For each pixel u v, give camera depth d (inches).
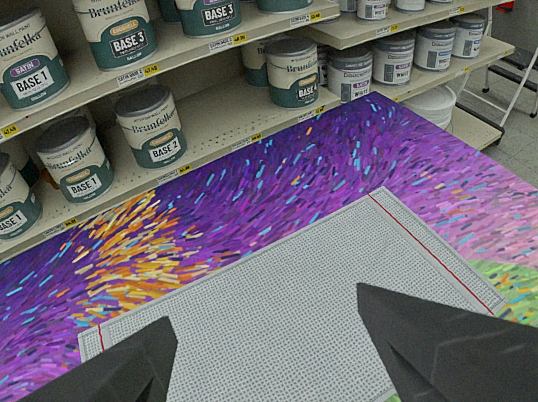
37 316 23.06
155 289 23.78
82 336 21.51
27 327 22.44
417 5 44.70
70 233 28.76
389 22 43.78
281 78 42.96
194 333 21.00
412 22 44.94
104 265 25.82
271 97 47.05
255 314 21.46
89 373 2.44
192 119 47.49
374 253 23.42
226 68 54.17
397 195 27.01
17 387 19.21
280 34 46.60
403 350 2.61
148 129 36.66
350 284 22.04
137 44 31.12
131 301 23.28
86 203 37.93
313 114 46.07
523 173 70.08
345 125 34.45
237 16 34.63
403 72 51.92
